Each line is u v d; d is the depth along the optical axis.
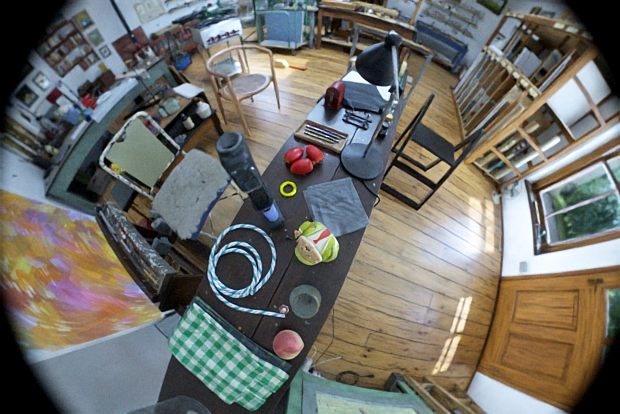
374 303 1.074
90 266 0.256
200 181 0.824
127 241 0.465
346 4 1.434
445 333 0.978
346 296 1.086
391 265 1.173
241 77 1.224
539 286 0.641
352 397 0.533
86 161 1.024
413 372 0.865
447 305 1.066
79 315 0.123
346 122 0.661
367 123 0.659
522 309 0.718
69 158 0.562
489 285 1.120
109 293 0.257
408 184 1.421
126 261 0.424
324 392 0.532
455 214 1.358
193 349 0.321
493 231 1.330
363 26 0.852
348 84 0.763
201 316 0.359
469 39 1.983
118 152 0.466
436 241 1.255
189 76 2.015
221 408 0.272
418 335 0.984
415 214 1.325
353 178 0.567
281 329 0.399
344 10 1.517
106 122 0.830
